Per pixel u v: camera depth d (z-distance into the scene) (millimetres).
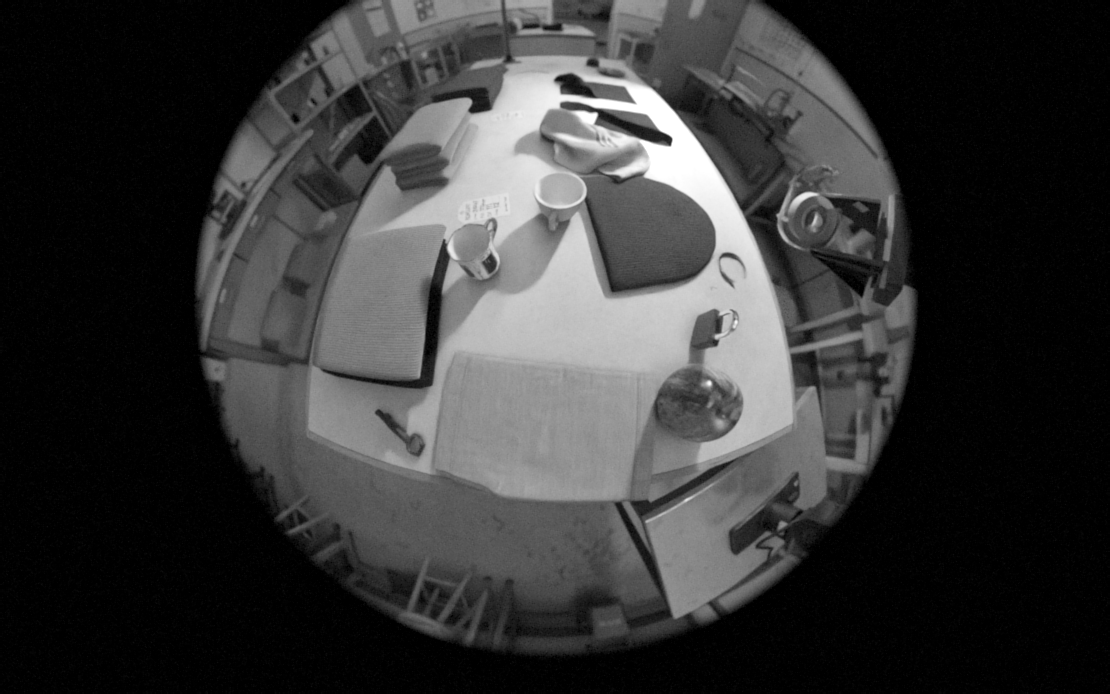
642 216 284
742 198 1343
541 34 1113
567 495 165
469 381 206
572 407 199
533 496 162
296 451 714
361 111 1305
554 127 340
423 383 189
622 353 227
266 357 552
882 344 355
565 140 323
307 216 1119
